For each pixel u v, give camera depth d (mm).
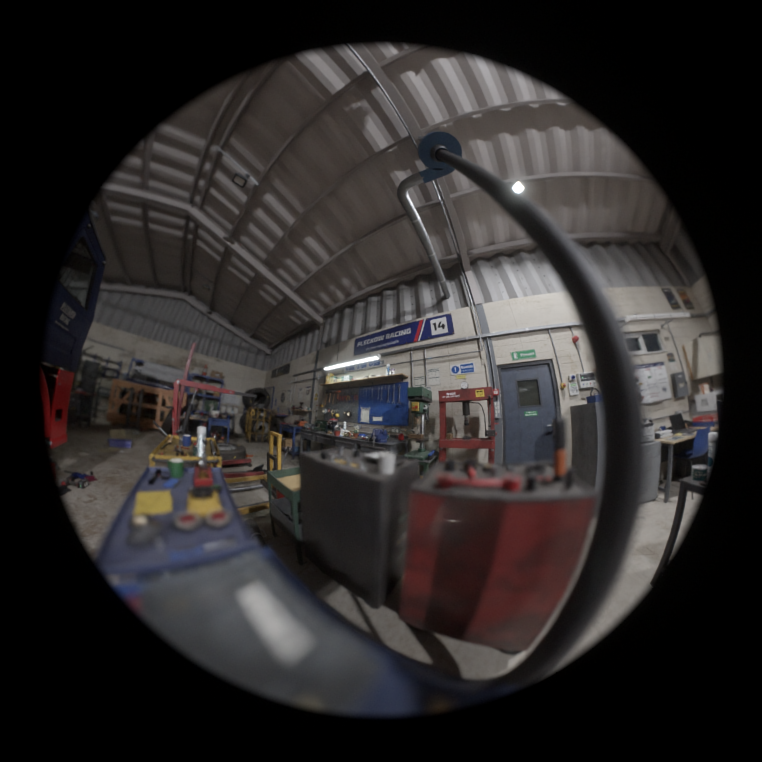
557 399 1564
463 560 343
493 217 1771
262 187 1517
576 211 922
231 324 5755
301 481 869
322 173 1477
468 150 909
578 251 170
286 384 5521
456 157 450
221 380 4897
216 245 2440
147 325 2544
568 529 204
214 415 2814
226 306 4734
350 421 3412
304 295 4285
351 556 566
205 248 2417
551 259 235
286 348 6386
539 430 1657
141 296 2135
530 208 234
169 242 1627
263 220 2160
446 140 511
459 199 1685
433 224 2241
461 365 2438
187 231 1722
